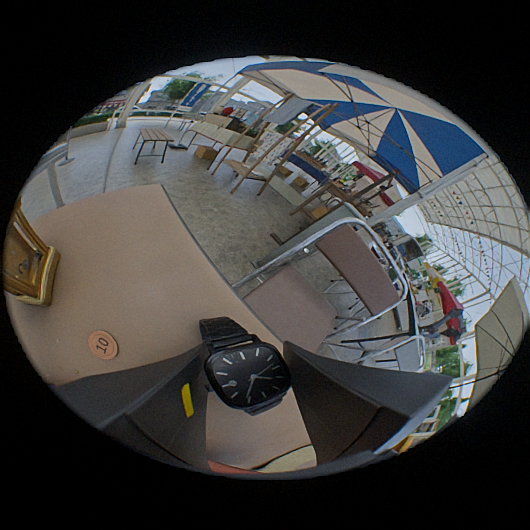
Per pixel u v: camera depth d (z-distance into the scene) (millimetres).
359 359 552
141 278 81
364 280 431
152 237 98
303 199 2550
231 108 660
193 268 109
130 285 74
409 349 447
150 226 100
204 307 99
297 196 2456
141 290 77
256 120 709
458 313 489
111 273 67
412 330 691
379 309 442
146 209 103
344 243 415
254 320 116
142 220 97
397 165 1685
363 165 3850
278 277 513
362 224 396
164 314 80
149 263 89
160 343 67
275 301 454
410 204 617
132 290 73
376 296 434
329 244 426
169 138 688
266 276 1048
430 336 713
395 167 1799
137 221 94
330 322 548
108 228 74
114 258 72
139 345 58
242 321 110
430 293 7087
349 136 1849
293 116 582
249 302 402
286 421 63
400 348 468
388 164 1837
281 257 477
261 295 437
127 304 67
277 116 627
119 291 67
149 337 65
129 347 53
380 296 431
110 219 76
